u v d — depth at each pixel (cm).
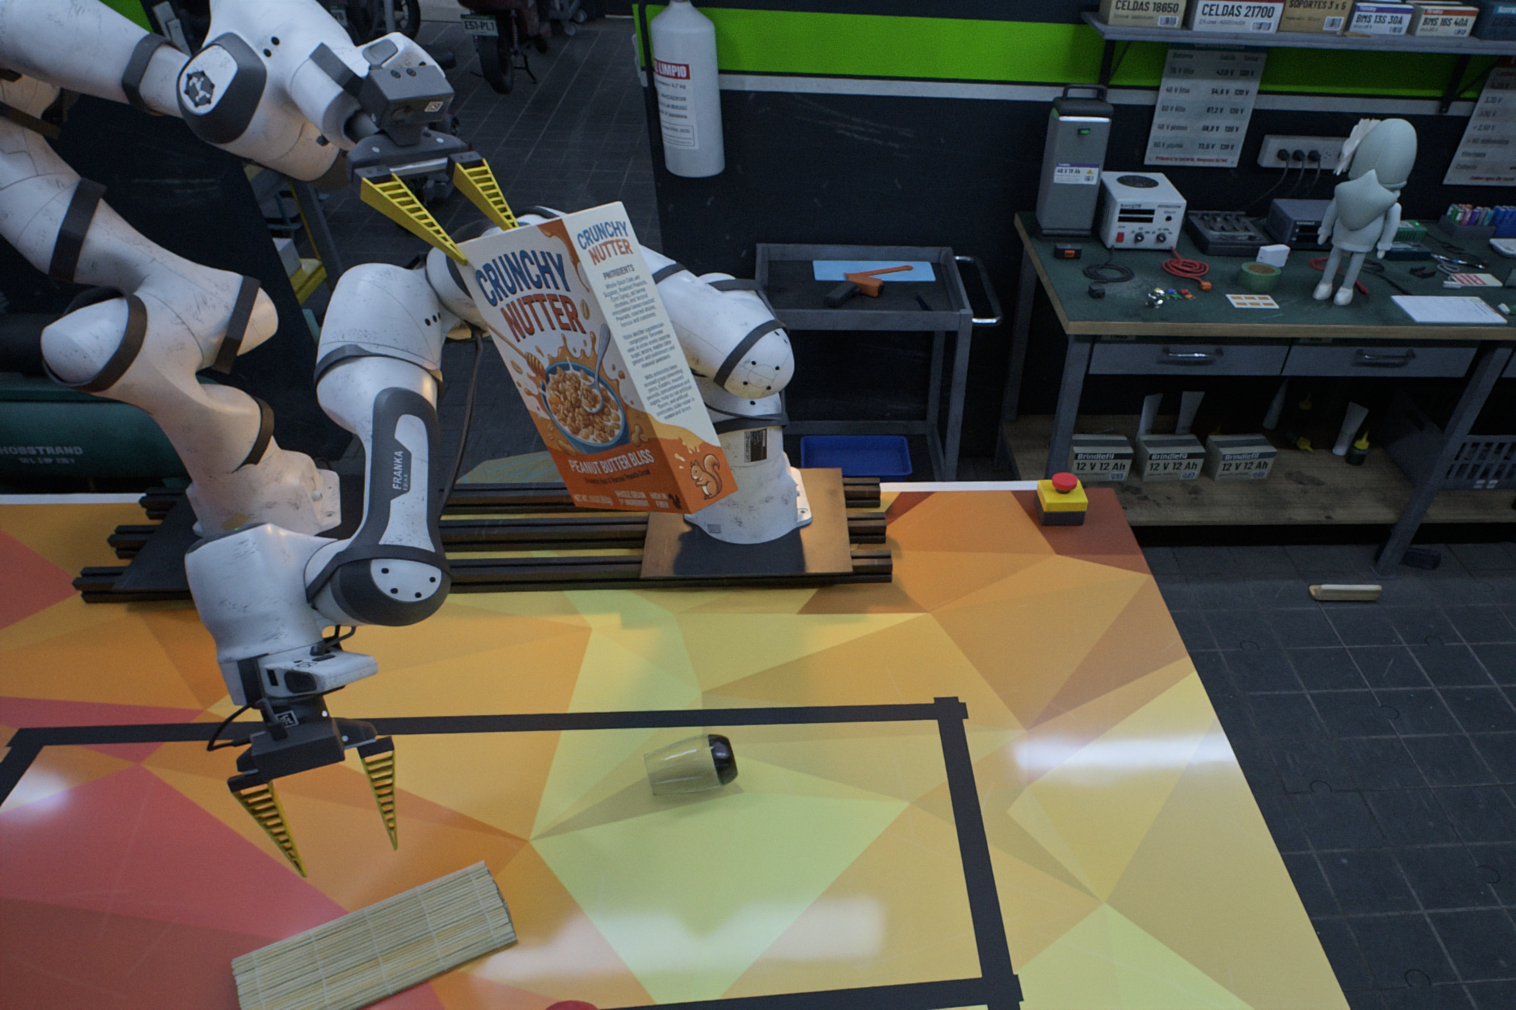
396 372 103.7
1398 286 247.4
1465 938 207.0
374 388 101.4
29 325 243.4
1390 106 265.0
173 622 141.6
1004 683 142.1
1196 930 114.1
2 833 114.6
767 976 106.9
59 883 110.3
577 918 110.6
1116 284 240.0
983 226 277.9
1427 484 273.0
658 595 151.9
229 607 94.3
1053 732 135.6
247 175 266.0
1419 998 196.2
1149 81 254.9
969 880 117.3
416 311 106.4
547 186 500.0
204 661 136.3
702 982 105.9
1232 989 108.8
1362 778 238.1
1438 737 249.6
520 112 588.0
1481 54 258.0
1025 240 262.9
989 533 168.5
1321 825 226.9
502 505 164.0
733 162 259.5
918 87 250.8
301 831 116.9
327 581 96.9
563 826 119.6
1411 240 272.2
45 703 129.2
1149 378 318.1
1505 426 320.1
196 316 126.6
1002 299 294.1
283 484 144.7
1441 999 196.3
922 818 123.6
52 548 152.0
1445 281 250.3
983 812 124.9
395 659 138.6
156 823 116.6
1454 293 248.2
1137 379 317.9
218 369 132.1
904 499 174.5
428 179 460.3
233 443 136.4
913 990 106.6
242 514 143.0
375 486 97.6
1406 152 213.2
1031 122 259.4
